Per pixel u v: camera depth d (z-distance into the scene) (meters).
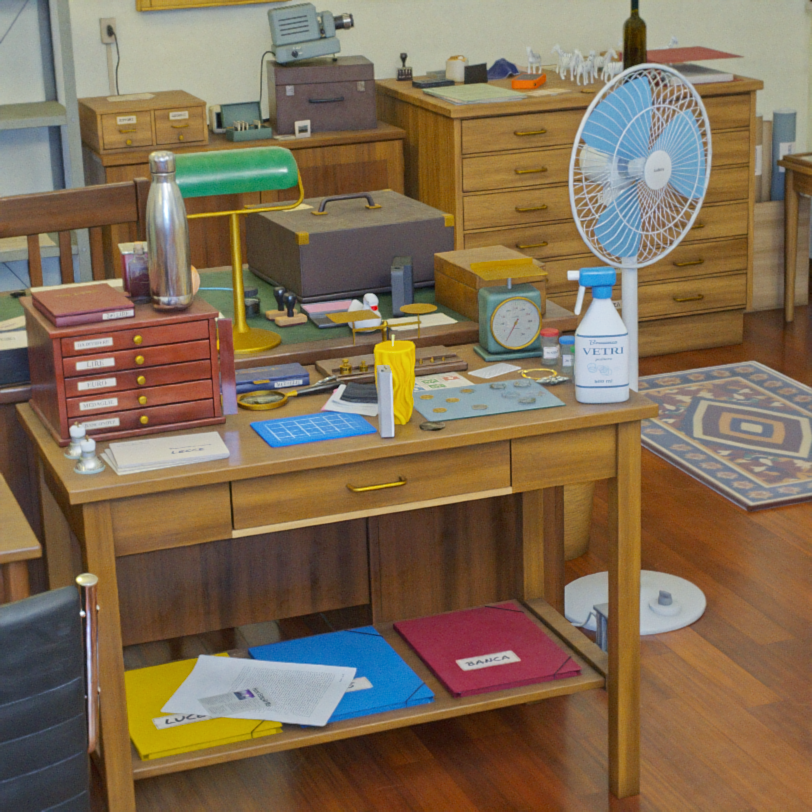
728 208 6.130
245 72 6.221
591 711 3.812
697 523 4.776
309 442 3.120
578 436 3.253
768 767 3.568
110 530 2.998
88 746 2.448
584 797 3.484
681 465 5.159
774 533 4.694
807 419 5.516
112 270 5.793
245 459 3.049
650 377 5.951
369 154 5.951
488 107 5.735
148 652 4.152
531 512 3.728
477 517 3.823
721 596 4.336
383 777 3.582
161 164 3.105
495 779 3.560
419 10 6.368
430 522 3.789
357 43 6.325
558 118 5.843
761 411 5.602
